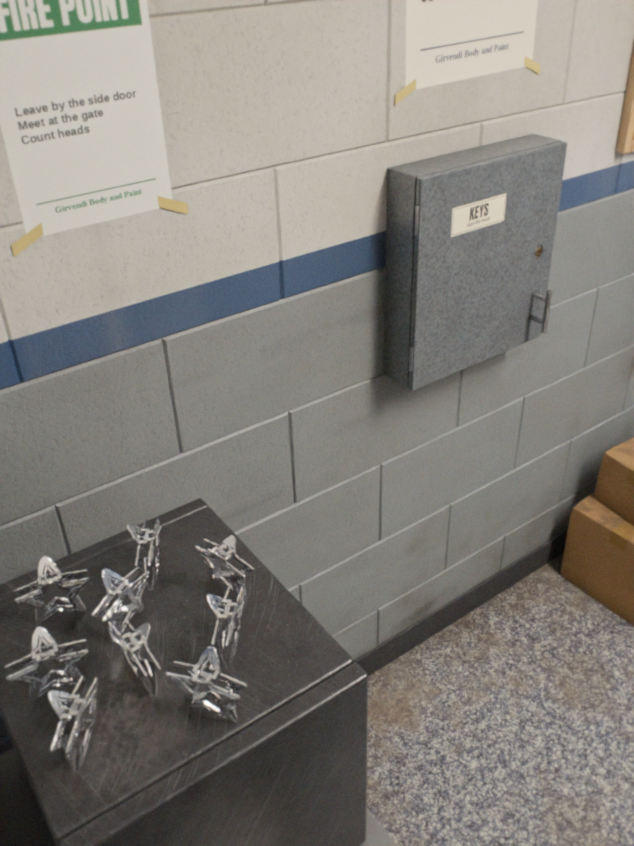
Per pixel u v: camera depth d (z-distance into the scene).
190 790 0.723
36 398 1.104
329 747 0.839
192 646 0.860
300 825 0.880
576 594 2.184
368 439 1.571
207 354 1.245
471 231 1.353
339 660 0.838
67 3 0.901
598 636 2.055
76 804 0.708
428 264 1.327
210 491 1.380
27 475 1.150
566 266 1.707
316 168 1.210
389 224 1.336
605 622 2.094
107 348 1.135
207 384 1.272
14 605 0.920
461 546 1.970
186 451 1.313
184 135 1.060
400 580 1.872
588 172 1.608
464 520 1.923
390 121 1.253
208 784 0.736
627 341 2.007
